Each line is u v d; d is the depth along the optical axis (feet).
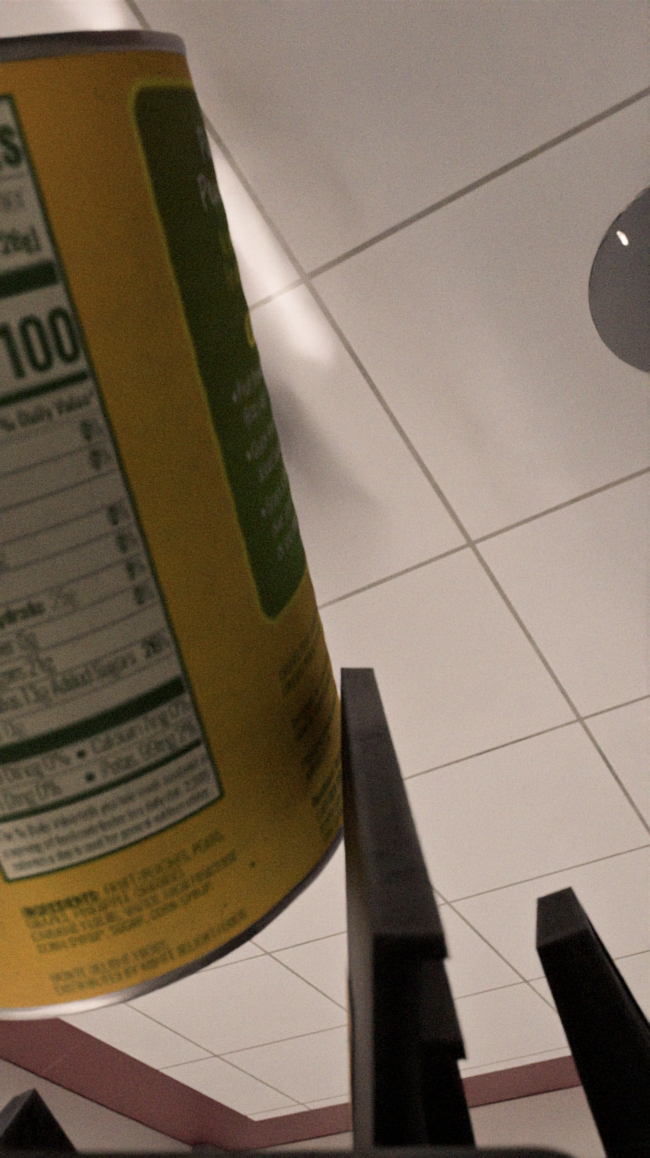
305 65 0.793
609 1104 0.307
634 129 0.829
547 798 1.534
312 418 1.034
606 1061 0.313
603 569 1.190
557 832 1.604
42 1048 2.254
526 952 1.908
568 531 1.147
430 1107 0.326
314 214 0.880
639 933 1.859
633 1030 0.313
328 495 1.107
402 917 0.195
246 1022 2.134
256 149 0.840
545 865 1.677
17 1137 0.434
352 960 0.305
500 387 1.009
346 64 0.793
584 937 0.333
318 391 1.011
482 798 1.532
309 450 1.063
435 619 1.249
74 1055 2.284
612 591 1.217
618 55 0.788
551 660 1.306
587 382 1.006
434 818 1.570
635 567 1.189
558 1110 2.440
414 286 0.930
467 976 1.981
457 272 0.921
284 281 0.926
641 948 1.903
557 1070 2.379
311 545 1.159
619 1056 0.312
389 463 1.076
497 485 1.099
